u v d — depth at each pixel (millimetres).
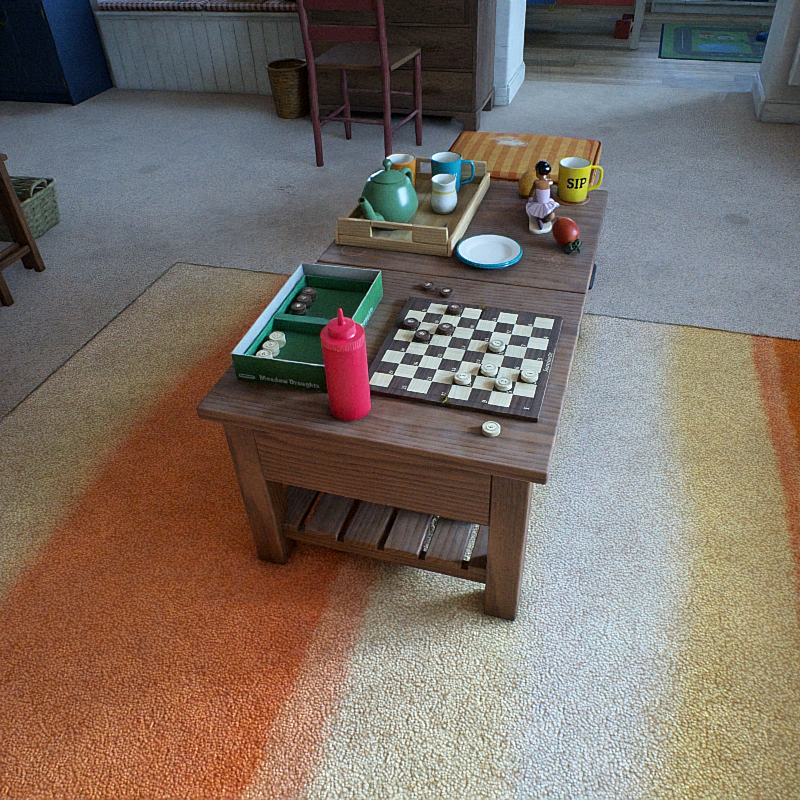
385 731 1231
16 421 1938
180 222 2903
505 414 1180
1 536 1615
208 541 1580
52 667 1351
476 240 1643
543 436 1144
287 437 1252
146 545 1578
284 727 1243
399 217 1680
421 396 1221
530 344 1327
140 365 2117
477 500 1202
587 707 1248
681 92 3969
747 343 2071
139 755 1215
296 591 1467
